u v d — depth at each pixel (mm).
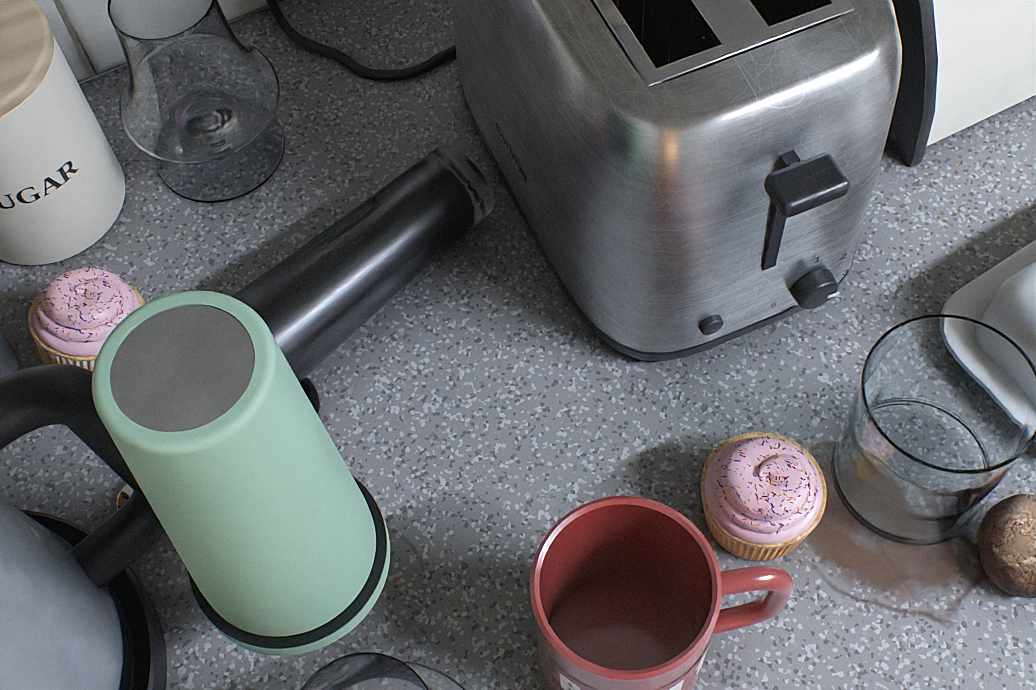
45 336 675
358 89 816
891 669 619
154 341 431
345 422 699
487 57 686
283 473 452
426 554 659
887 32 570
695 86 558
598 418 693
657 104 554
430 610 644
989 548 624
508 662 629
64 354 677
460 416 697
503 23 633
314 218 767
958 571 640
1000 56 730
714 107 552
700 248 612
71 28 794
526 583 649
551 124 617
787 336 712
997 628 626
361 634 640
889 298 721
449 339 722
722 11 578
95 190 741
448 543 661
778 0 627
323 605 539
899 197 754
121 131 808
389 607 646
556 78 588
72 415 498
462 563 656
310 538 494
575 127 589
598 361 710
